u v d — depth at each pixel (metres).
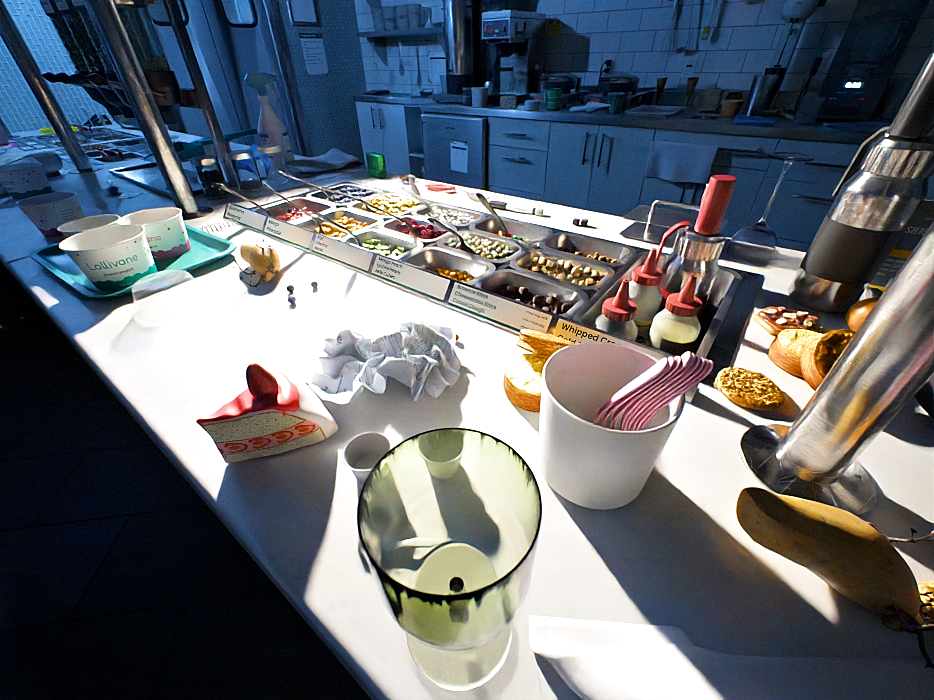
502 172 2.692
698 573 0.298
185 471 0.385
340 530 0.331
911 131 0.457
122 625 1.049
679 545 0.315
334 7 3.364
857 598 0.263
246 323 0.590
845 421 0.309
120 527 1.270
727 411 0.429
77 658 0.994
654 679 0.232
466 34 2.597
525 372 0.444
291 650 0.998
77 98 2.392
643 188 2.206
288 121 3.457
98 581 1.139
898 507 0.337
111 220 0.819
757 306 0.599
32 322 2.264
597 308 0.624
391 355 0.485
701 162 1.943
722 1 2.114
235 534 0.350
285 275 0.716
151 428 0.429
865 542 0.261
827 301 0.568
